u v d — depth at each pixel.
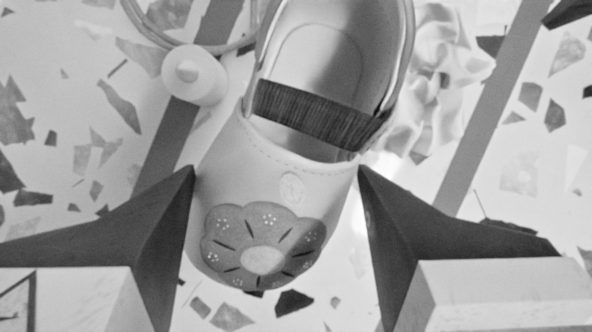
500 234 0.091
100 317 0.066
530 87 0.358
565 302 0.073
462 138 0.359
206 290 0.363
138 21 0.330
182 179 0.120
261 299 0.366
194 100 0.288
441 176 0.362
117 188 0.349
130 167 0.347
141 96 0.341
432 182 0.363
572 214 0.373
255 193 0.115
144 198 0.106
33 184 0.345
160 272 0.095
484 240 0.088
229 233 0.122
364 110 0.140
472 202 0.367
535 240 0.089
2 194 0.344
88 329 0.064
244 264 0.126
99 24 0.333
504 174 0.365
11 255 0.079
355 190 0.360
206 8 0.336
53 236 0.086
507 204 0.368
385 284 0.103
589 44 0.356
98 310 0.067
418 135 0.322
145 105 0.342
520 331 0.077
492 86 0.356
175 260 0.109
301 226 0.120
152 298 0.089
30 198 0.346
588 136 0.366
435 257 0.083
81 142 0.343
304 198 0.115
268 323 0.369
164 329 0.098
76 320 0.065
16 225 0.348
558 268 0.079
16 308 0.066
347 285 0.369
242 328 0.368
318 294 0.368
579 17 0.093
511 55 0.354
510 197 0.368
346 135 0.107
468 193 0.365
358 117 0.102
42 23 0.331
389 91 0.105
